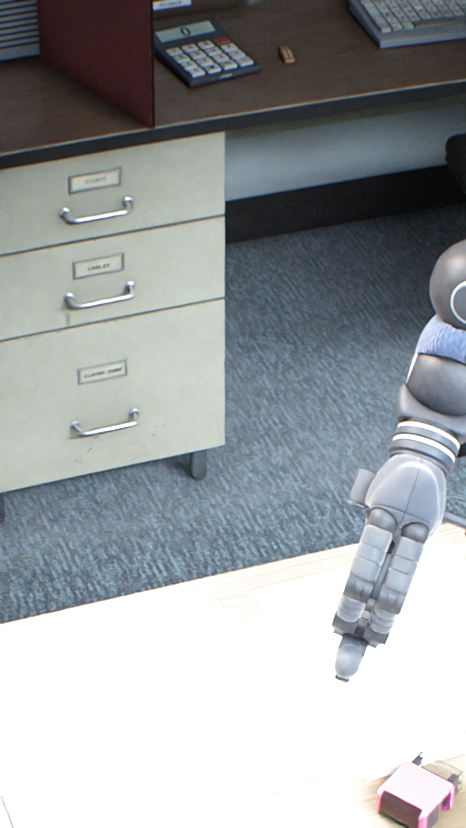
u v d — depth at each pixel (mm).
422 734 1972
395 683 2022
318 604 2104
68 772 1928
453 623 2087
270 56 3323
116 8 3067
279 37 3375
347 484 3708
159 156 3196
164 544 3578
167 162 3208
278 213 4276
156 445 3561
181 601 2104
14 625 2074
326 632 2074
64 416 3454
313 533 3607
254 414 3854
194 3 3422
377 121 4217
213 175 3253
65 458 3510
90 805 1898
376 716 1989
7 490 3510
